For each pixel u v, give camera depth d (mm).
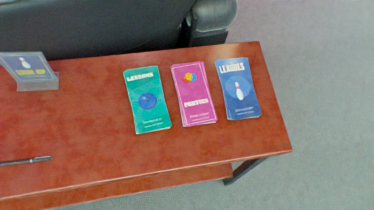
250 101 1026
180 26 1474
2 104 952
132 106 974
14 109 950
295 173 1744
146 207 1602
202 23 1422
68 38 1122
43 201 1362
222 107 1018
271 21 2123
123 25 1196
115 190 1405
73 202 1371
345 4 2236
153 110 976
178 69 1043
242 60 1083
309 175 1748
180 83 1024
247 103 1023
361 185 1756
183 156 945
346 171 1778
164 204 1615
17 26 982
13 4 926
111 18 1125
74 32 1105
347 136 1859
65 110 963
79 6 1004
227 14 1417
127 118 973
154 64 1053
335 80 1996
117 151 931
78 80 1005
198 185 1668
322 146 1820
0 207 1339
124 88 1010
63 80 1000
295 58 2030
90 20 1084
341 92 1967
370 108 1943
